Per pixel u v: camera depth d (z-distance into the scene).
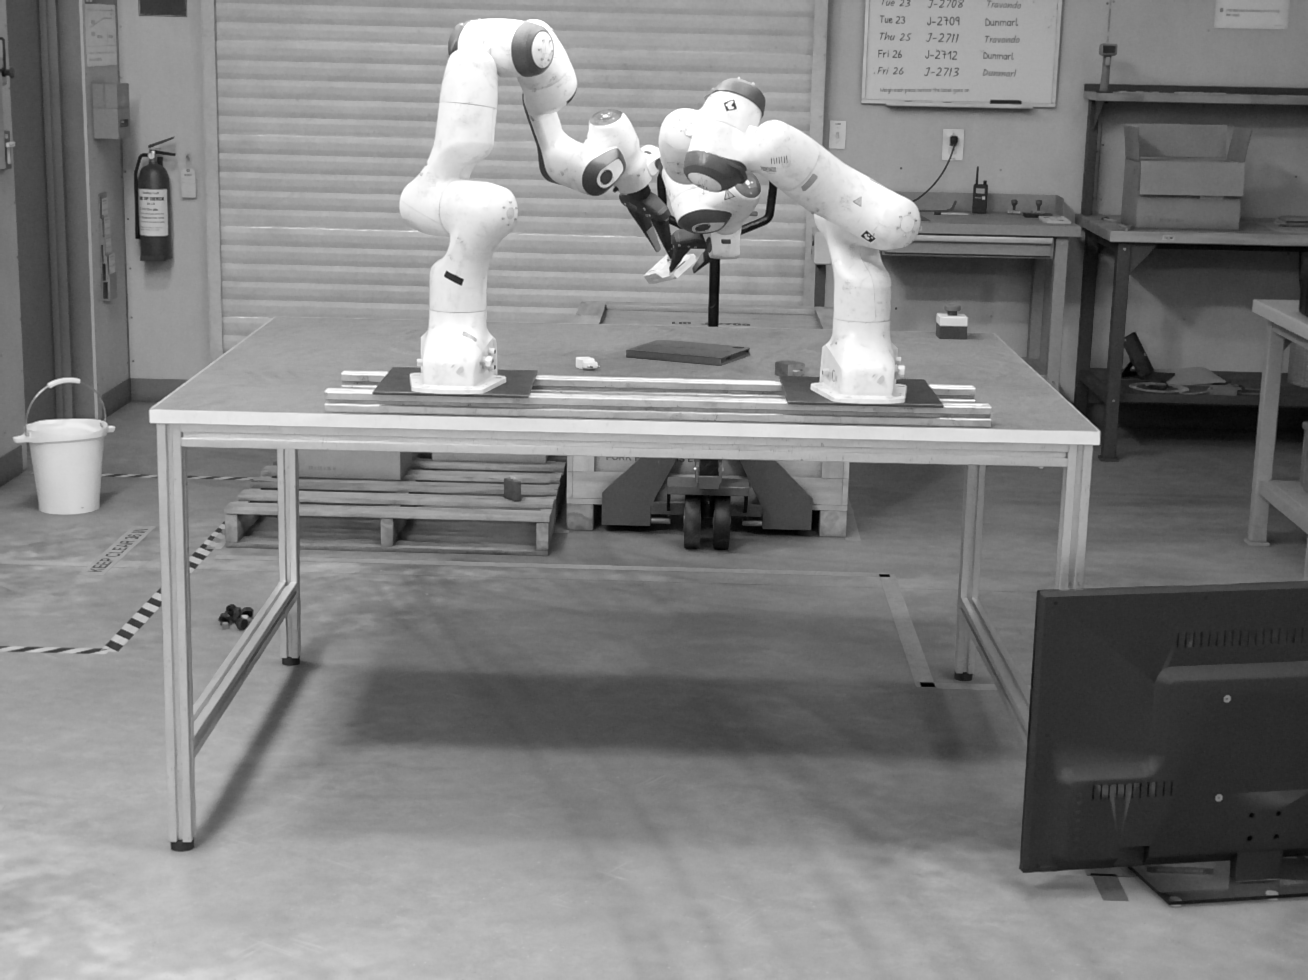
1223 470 8.054
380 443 3.969
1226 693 3.994
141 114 8.700
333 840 4.223
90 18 8.236
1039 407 4.190
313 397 4.112
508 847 4.207
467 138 3.931
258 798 4.441
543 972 3.658
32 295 8.104
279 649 5.490
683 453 3.971
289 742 4.788
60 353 8.384
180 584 4.031
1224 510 7.371
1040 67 8.574
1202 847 4.057
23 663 5.325
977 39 8.554
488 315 8.789
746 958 3.732
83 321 8.398
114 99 8.288
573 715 5.019
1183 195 8.048
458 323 3.987
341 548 6.525
